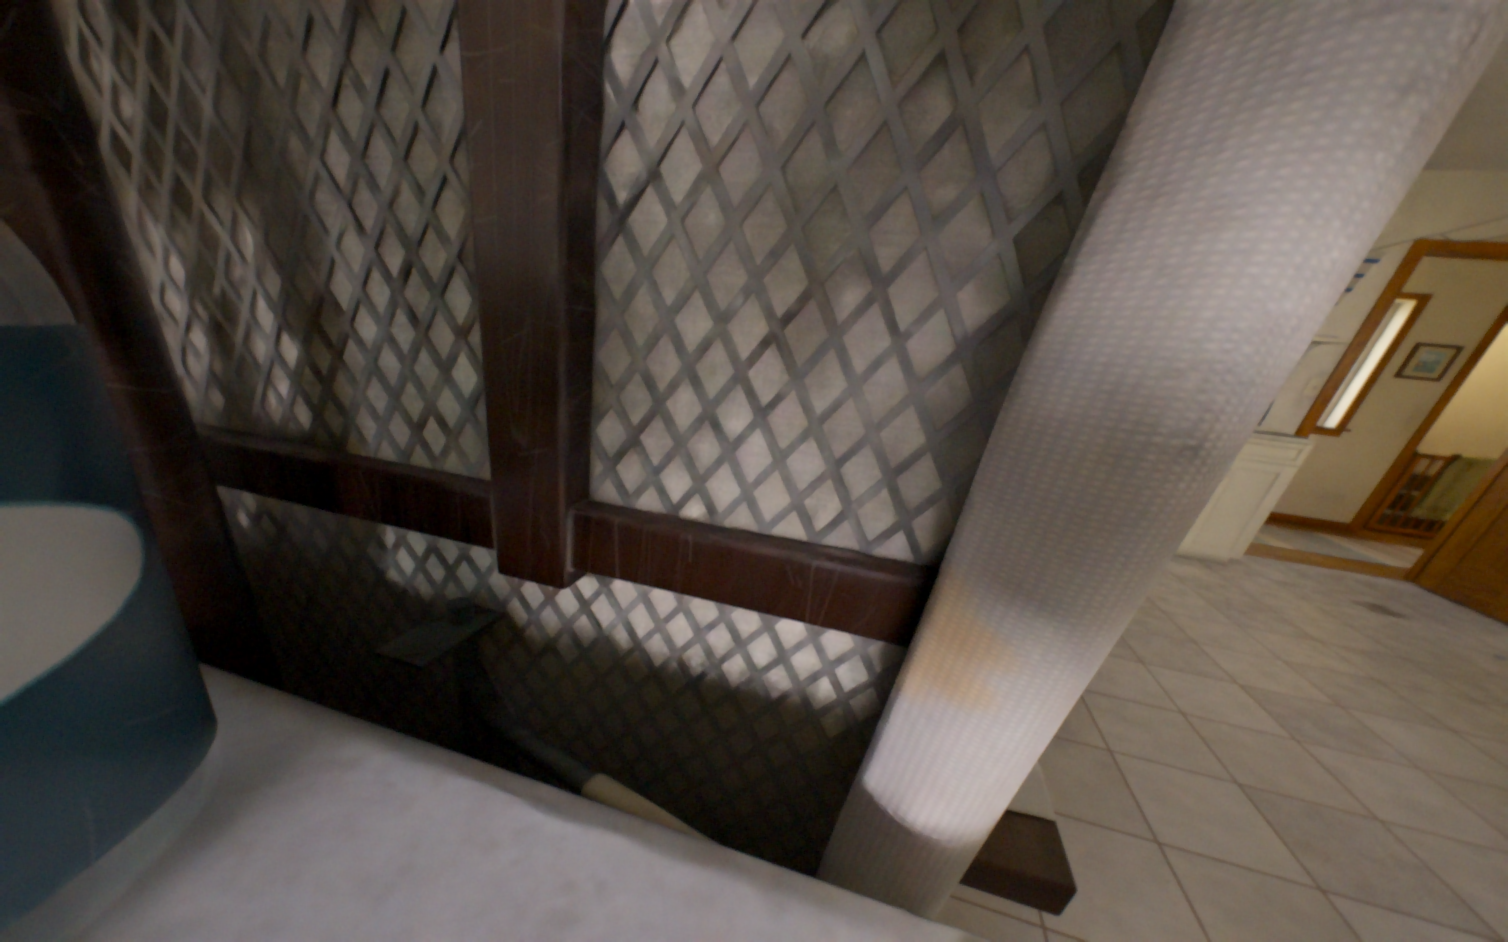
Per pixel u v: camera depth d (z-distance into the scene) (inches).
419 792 3.27
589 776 4.89
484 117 3.62
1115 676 59.78
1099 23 2.94
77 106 3.42
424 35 3.95
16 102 3.13
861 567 4.32
